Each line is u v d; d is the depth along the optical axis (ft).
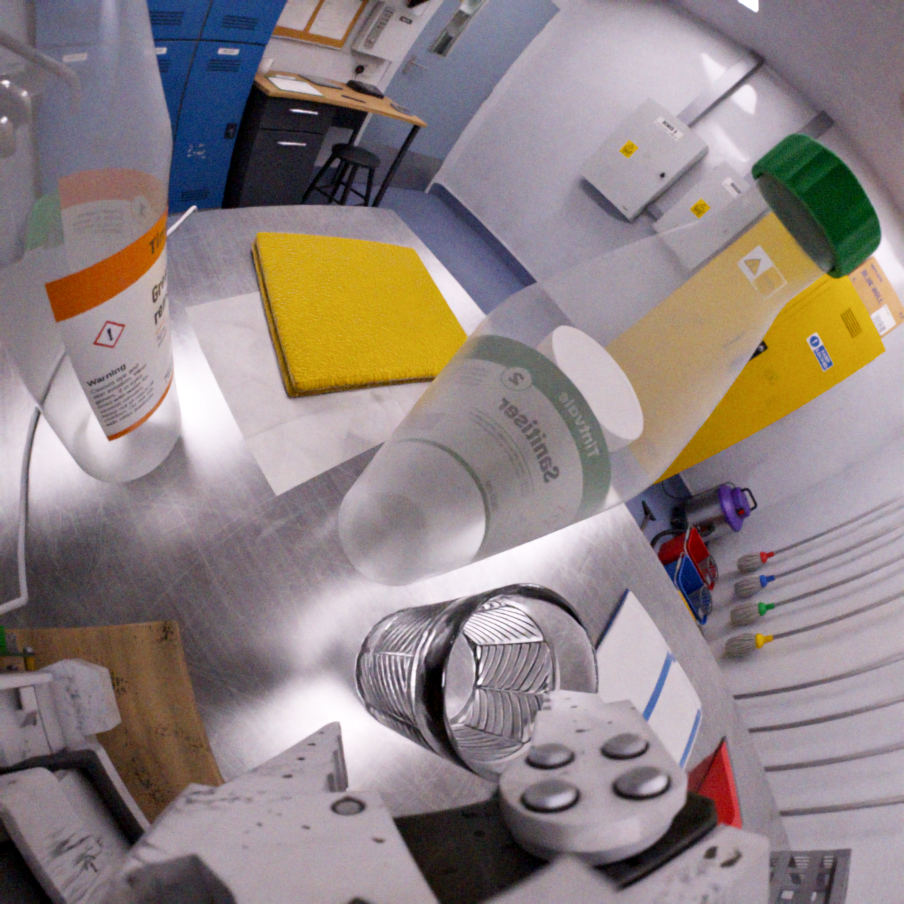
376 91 4.366
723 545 6.981
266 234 0.837
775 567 5.027
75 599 0.354
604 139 5.711
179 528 0.518
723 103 3.649
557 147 6.435
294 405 0.749
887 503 3.223
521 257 8.442
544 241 7.860
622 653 0.915
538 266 8.273
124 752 0.271
